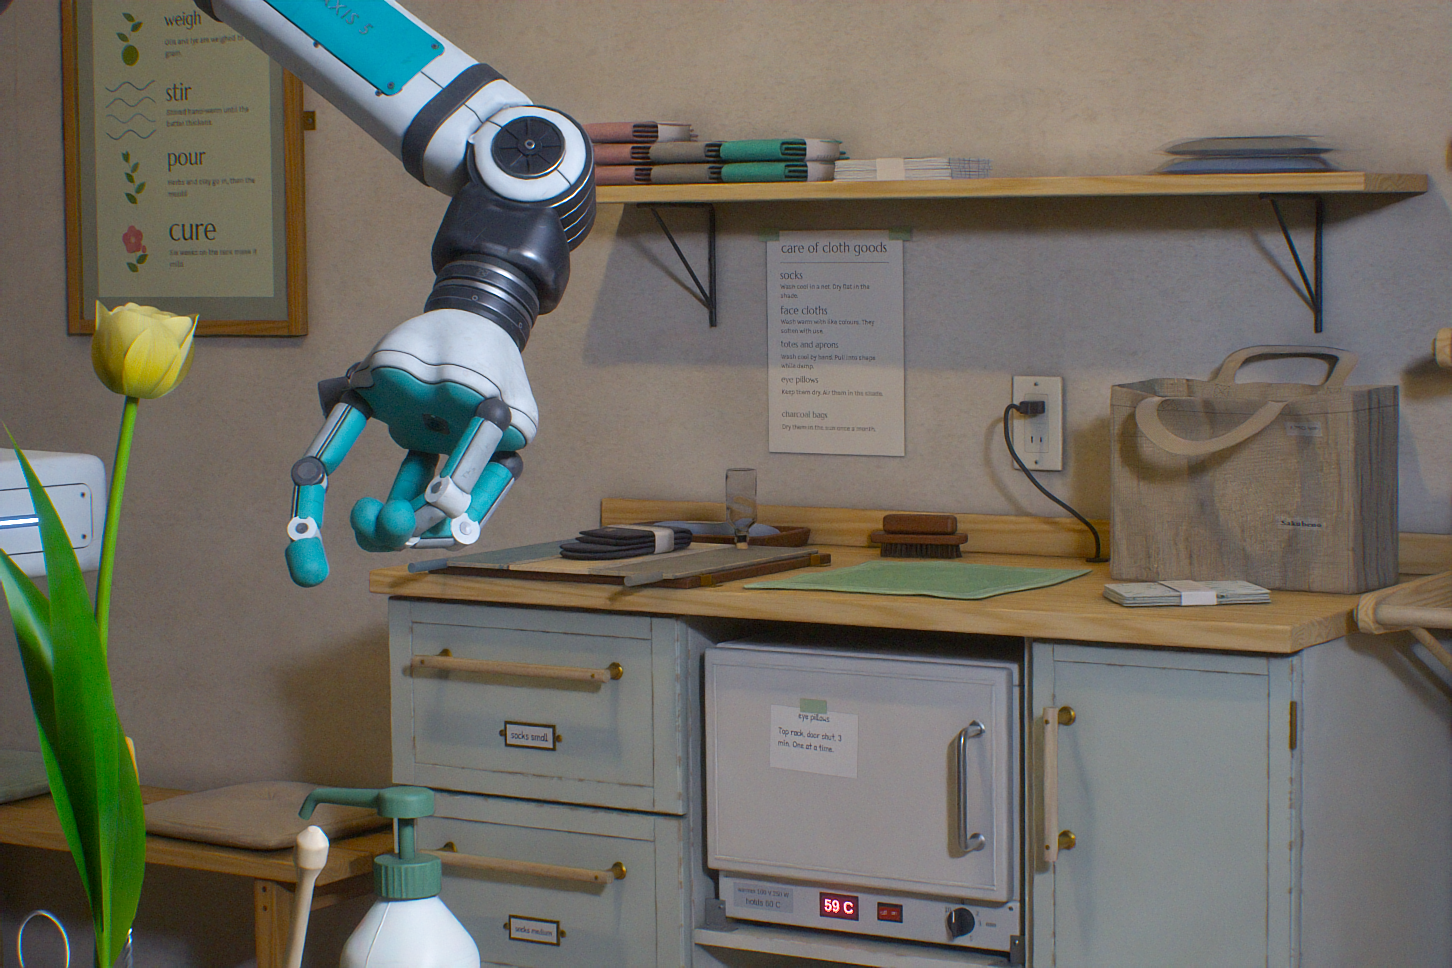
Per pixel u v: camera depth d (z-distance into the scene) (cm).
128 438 143.4
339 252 473.2
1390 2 383.3
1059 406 410.2
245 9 184.4
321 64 182.6
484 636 400.8
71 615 140.9
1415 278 384.4
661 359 443.9
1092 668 355.7
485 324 173.4
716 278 438.0
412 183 464.9
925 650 378.7
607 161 423.5
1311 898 348.4
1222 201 397.1
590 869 389.8
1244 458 374.5
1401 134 383.9
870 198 401.4
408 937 166.2
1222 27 395.3
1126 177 380.7
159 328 141.4
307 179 475.4
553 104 450.4
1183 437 378.8
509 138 178.0
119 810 145.8
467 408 170.9
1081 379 409.5
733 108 434.4
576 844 395.7
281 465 482.4
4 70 507.5
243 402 485.5
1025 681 362.6
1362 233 387.6
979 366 417.3
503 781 400.7
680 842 387.3
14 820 470.5
